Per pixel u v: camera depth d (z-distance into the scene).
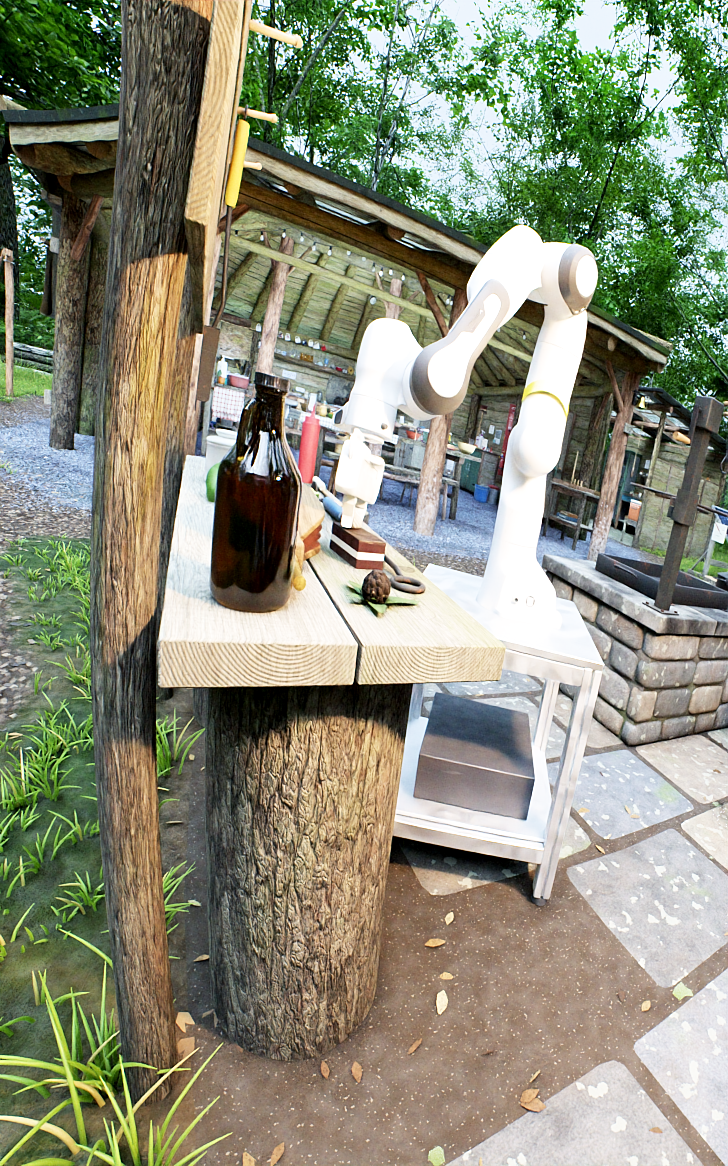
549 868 1.177
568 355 1.109
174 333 0.431
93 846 0.896
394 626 0.635
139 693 0.480
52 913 0.747
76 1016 0.593
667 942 1.191
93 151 3.098
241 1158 0.569
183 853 0.979
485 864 1.271
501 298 0.887
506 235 0.941
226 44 0.328
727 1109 0.829
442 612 0.742
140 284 0.383
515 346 9.141
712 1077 0.884
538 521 1.199
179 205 0.389
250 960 0.655
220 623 0.491
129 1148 0.537
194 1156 0.553
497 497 10.439
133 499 0.429
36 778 0.969
